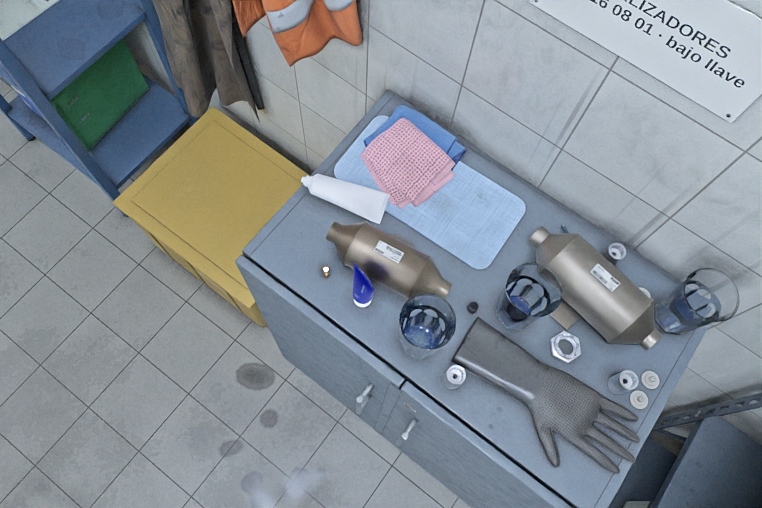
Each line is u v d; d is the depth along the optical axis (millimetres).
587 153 975
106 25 1515
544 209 1117
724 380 1241
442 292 991
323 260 1061
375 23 1064
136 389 1805
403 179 1085
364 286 941
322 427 1790
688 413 1364
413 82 1125
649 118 842
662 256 1058
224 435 1770
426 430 1149
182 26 1307
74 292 1901
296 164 1830
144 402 1793
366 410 1508
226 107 1834
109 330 1864
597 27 777
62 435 1749
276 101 1573
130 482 1714
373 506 1721
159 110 1957
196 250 1642
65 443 1742
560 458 961
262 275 1049
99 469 1722
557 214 1114
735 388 1238
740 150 787
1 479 1701
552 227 1105
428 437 1200
